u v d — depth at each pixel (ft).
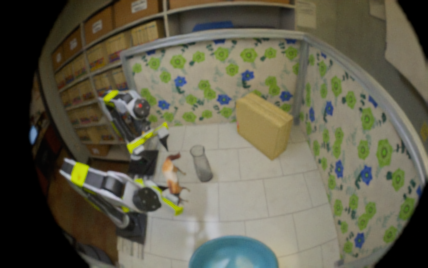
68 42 2.605
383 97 1.016
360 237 1.107
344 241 1.439
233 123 3.896
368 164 1.385
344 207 1.750
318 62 2.514
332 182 2.232
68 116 4.538
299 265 1.479
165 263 1.566
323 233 1.828
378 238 0.726
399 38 1.054
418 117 1.378
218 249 1.770
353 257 1.007
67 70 3.288
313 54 2.635
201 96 3.463
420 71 0.749
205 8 3.960
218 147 3.381
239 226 2.155
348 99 1.821
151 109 3.574
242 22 4.307
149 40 3.502
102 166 6.153
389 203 0.818
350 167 1.778
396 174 0.836
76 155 5.057
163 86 3.251
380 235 0.720
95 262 0.652
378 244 0.656
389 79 2.380
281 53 2.952
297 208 2.284
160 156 3.230
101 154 6.082
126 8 2.742
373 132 1.327
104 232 3.572
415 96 1.437
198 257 1.492
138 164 2.781
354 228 1.333
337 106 2.123
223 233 2.071
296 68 3.148
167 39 2.539
